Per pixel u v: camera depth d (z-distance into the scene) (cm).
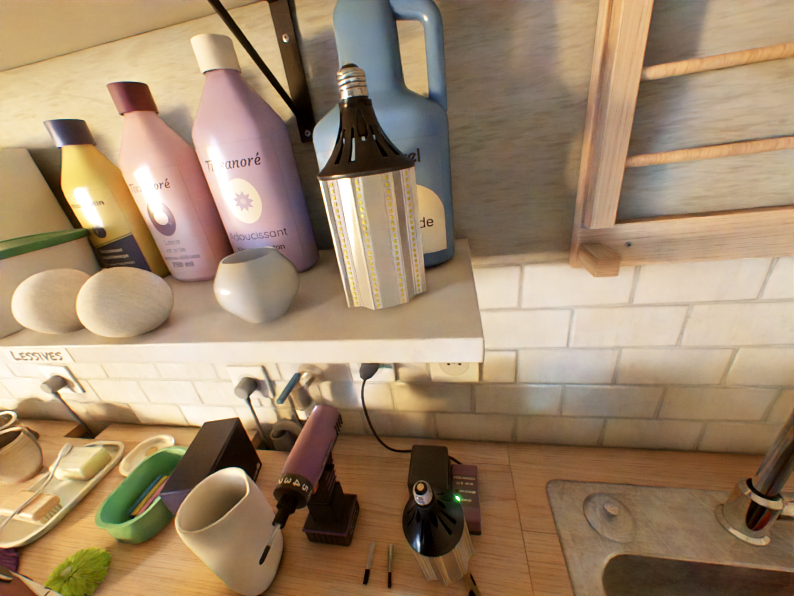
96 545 52.4
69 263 38.0
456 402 57.0
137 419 76.9
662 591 44.2
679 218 36.1
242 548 40.1
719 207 36.6
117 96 33.1
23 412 84.3
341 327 25.1
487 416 57.4
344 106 21.9
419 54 34.7
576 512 47.2
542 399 53.5
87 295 25.4
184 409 71.7
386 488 54.7
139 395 72.1
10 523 57.6
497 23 32.4
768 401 46.8
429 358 22.7
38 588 28.5
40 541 54.3
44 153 47.9
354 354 23.7
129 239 41.0
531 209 40.1
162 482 59.6
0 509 56.7
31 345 30.0
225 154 32.2
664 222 36.4
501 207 40.6
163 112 42.1
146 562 49.1
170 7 33.3
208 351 26.1
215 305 32.9
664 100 33.0
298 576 44.7
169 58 39.0
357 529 49.3
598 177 33.4
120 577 47.7
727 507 42.8
